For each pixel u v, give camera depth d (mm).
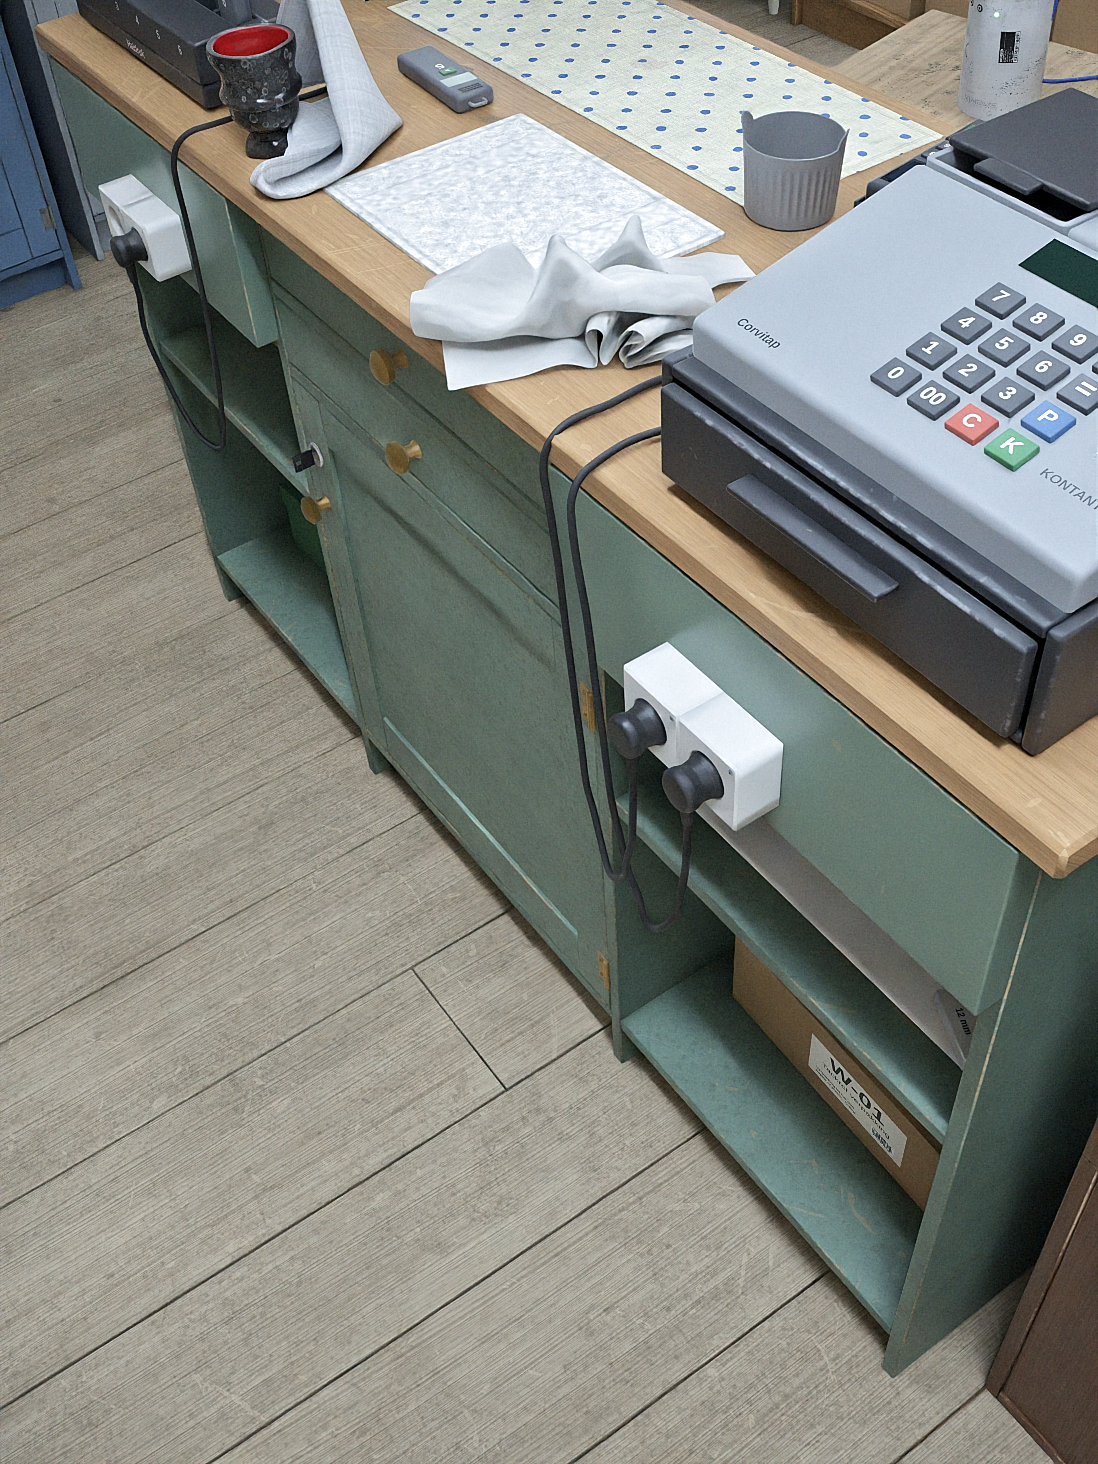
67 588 2502
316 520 1773
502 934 1972
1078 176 1013
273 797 2158
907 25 1926
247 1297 1659
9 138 2897
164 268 1688
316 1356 1609
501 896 2014
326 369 1584
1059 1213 1250
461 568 1524
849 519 931
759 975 1674
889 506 918
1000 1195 1354
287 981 1943
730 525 1071
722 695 1107
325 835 2104
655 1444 1526
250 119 1467
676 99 1535
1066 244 975
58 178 3206
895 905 1044
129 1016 1921
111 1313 1655
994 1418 1519
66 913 2040
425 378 1380
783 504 970
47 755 2243
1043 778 895
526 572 1391
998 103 1713
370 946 1972
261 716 2270
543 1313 1627
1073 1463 1456
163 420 2814
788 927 1361
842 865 1081
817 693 1002
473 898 2014
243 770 2198
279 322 1639
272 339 1648
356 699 2072
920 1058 1262
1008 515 860
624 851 1341
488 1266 1667
